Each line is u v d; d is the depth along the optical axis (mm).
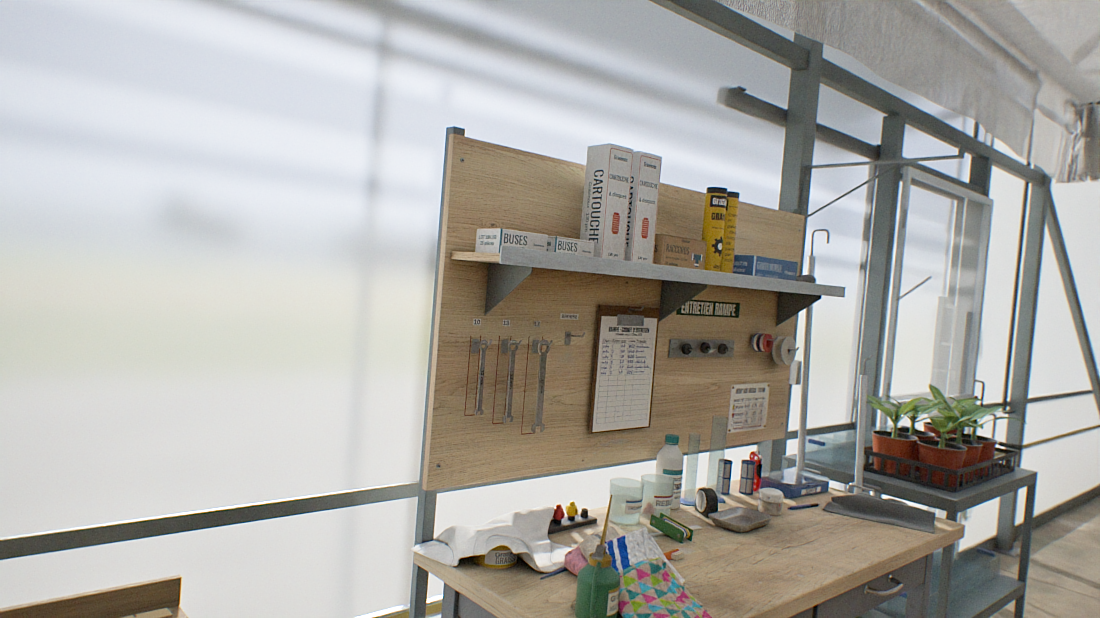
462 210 1523
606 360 1820
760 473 2183
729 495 2116
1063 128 4262
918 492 2189
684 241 1798
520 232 1461
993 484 2355
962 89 3180
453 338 1532
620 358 1853
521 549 1439
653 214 1716
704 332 2102
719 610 1335
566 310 1739
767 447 2435
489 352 1597
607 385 1829
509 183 1598
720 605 1357
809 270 2426
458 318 1537
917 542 1824
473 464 1592
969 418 2418
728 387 2201
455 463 1560
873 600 1791
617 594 1251
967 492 2219
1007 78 3588
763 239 2264
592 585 1201
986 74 3389
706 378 2125
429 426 1518
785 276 2080
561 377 1745
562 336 1737
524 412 1677
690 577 1479
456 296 1529
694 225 2034
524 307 1653
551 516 1666
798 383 2628
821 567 1596
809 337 2423
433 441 1519
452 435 1550
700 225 2052
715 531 1782
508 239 1444
